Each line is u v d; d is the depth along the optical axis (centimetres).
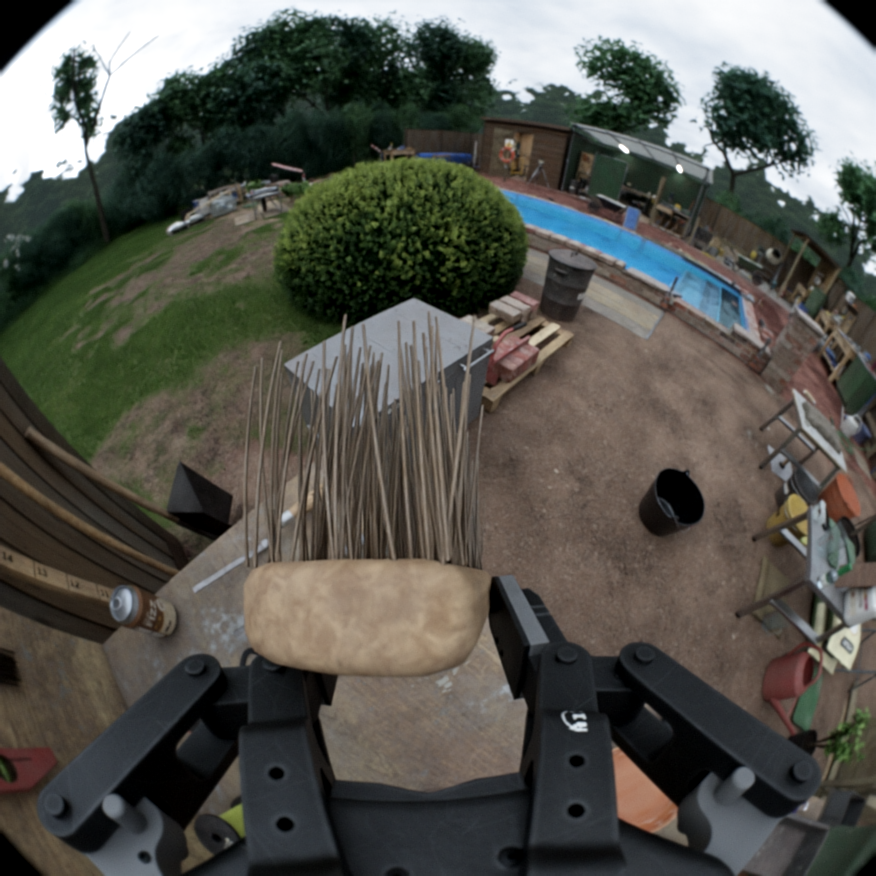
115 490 71.9
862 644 83.2
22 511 29.1
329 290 211.7
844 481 147.6
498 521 149.2
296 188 535.8
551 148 794.7
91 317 279.3
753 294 521.3
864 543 137.0
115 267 442.8
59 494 47.7
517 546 142.2
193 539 128.7
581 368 223.9
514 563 137.3
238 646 37.2
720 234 771.2
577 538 145.8
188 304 270.2
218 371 199.8
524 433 182.2
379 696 36.1
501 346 195.0
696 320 296.6
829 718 61.5
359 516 5.7
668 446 185.3
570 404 199.6
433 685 37.6
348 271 201.8
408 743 32.3
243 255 353.2
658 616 121.9
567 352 234.4
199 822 13.5
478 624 5.0
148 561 61.8
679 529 132.7
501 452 173.1
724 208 694.3
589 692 5.1
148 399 182.5
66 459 52.3
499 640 9.2
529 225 380.3
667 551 141.9
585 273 222.2
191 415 175.4
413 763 30.5
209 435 166.6
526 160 1075.8
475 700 36.6
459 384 138.2
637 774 25.9
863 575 62.1
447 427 5.8
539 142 801.8
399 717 34.5
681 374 237.6
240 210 594.3
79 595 30.8
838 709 62.1
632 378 224.0
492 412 189.9
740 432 202.5
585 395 206.3
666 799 21.1
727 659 104.8
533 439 179.8
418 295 217.8
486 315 257.0
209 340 223.8
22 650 11.6
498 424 184.9
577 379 215.6
